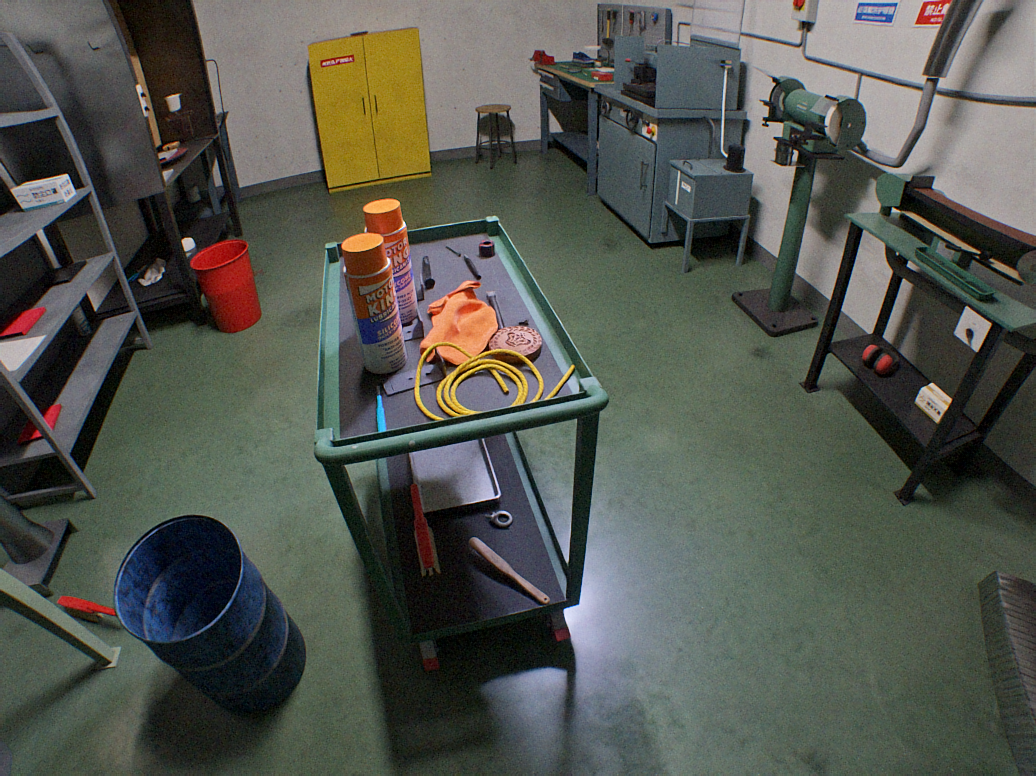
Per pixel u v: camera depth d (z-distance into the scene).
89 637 1.184
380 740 1.160
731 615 1.406
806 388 2.147
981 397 1.680
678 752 1.109
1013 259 1.271
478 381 0.982
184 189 4.069
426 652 1.269
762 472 1.818
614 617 1.436
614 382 2.232
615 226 3.444
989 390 1.640
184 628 1.261
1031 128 1.350
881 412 2.013
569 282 2.881
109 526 1.653
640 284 2.850
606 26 4.056
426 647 1.275
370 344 0.965
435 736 1.175
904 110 1.746
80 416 1.759
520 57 4.314
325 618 1.441
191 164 4.059
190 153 2.794
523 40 4.221
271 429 2.070
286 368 2.381
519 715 1.222
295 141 4.253
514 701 1.253
